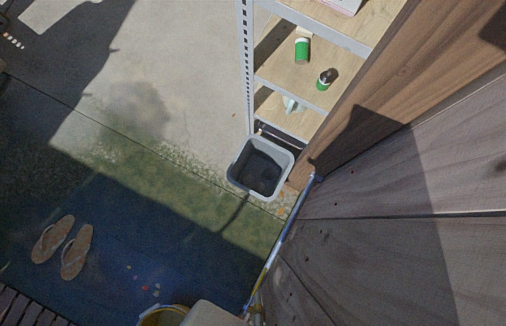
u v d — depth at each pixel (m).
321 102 1.032
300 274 0.812
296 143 1.788
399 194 0.462
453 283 0.262
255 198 1.860
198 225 1.822
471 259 0.256
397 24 0.425
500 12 0.293
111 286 1.765
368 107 0.571
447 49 0.364
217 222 1.830
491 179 0.282
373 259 0.435
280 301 0.882
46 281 1.767
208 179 1.870
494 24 0.307
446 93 0.435
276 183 1.756
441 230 0.317
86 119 1.898
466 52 0.355
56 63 1.931
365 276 0.432
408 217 0.417
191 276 1.773
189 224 1.821
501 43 0.322
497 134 0.307
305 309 0.620
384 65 0.444
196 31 1.954
